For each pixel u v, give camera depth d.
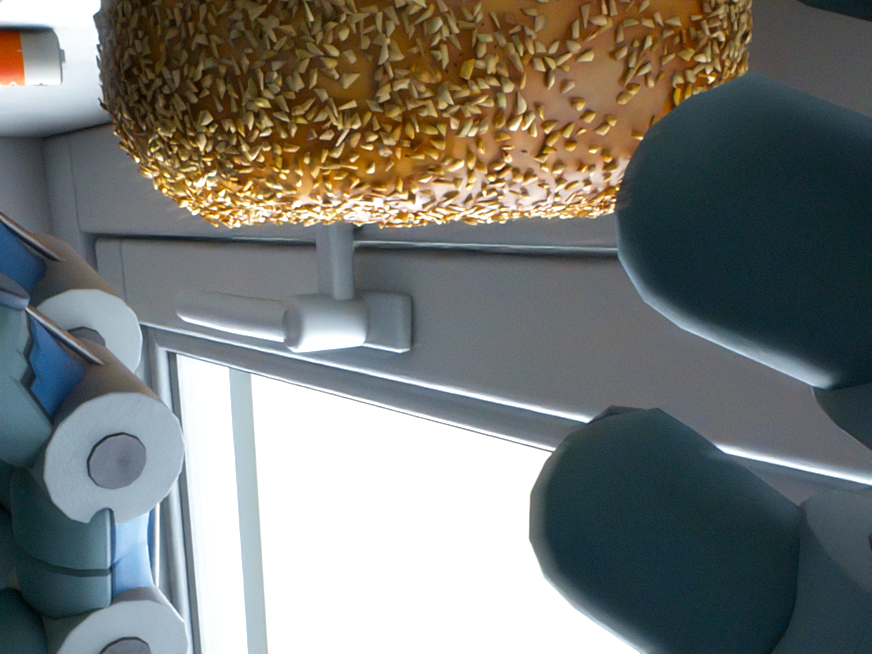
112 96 0.179
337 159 0.158
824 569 0.101
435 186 0.162
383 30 0.147
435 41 0.146
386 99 0.150
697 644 0.108
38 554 0.183
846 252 0.093
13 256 0.182
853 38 0.234
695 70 0.160
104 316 0.192
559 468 0.113
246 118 0.157
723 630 0.106
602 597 0.112
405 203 0.167
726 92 0.099
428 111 0.151
